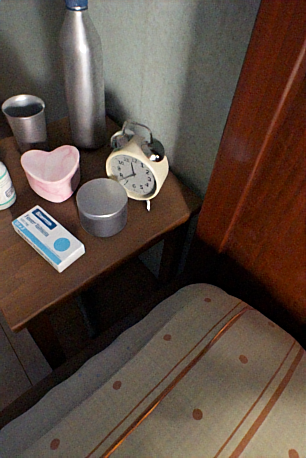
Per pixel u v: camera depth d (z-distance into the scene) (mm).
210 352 328
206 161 541
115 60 617
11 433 363
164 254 694
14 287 429
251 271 503
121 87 643
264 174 394
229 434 264
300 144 338
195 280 610
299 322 468
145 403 294
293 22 267
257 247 466
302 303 445
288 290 455
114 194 481
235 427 268
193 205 558
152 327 452
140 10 502
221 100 456
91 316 760
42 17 777
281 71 294
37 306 416
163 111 572
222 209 453
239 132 366
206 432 268
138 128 663
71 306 803
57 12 709
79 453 272
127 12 528
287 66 288
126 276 872
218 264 557
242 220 465
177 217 537
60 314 787
